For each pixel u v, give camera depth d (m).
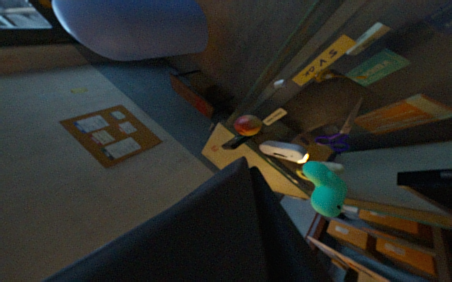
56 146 1.069
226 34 1.047
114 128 1.265
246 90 1.353
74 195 0.957
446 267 0.692
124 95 1.486
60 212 0.895
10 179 0.901
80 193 0.972
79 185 0.993
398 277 0.936
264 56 0.975
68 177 0.996
